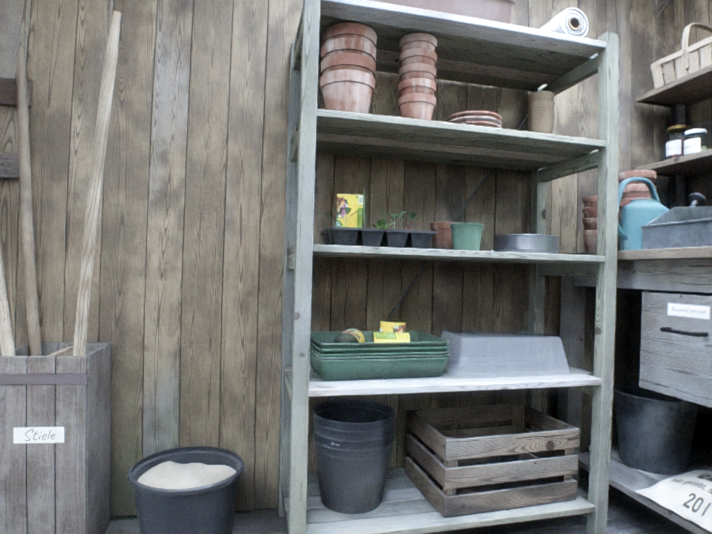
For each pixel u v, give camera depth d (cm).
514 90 174.4
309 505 134.7
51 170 139.7
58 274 140.1
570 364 166.8
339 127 127.6
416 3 137.2
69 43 140.7
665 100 180.7
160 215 146.8
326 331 158.4
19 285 137.6
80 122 141.5
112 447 143.3
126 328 144.4
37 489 116.3
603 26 183.6
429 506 135.8
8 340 116.1
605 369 136.8
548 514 132.8
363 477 129.0
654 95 176.3
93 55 142.3
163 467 130.6
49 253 139.6
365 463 128.5
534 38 134.5
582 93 181.1
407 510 133.2
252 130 153.1
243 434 152.2
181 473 127.2
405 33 134.7
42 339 139.0
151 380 146.0
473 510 131.1
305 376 117.1
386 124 123.9
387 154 155.9
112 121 143.6
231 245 151.6
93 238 118.3
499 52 144.3
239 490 151.8
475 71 158.9
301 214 117.0
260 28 153.7
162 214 146.9
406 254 123.4
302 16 120.8
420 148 147.0
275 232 154.7
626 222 147.5
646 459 149.9
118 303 143.9
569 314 167.6
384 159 163.0
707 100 177.5
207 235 149.9
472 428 170.2
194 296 149.0
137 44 145.2
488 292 171.7
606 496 137.0
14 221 137.4
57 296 140.0
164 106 147.0
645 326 135.3
